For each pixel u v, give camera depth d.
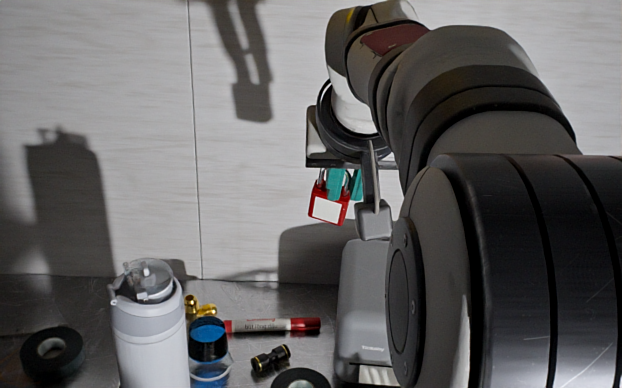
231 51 0.828
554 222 0.135
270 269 1.021
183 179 0.930
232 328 0.930
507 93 0.192
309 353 0.915
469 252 0.137
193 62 0.835
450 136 0.187
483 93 0.192
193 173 0.925
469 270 0.132
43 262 1.006
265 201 0.952
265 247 0.998
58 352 0.891
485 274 0.129
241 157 0.912
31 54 0.826
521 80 0.199
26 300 0.967
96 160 0.910
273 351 0.889
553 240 0.133
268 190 0.942
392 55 0.259
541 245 0.132
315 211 0.689
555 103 0.199
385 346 0.810
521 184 0.142
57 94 0.856
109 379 0.859
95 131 0.886
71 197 0.943
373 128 0.468
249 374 0.878
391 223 0.471
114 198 0.945
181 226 0.974
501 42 0.220
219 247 0.996
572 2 0.802
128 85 0.851
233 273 1.024
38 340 0.881
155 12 0.800
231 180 0.932
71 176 0.924
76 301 0.971
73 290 0.990
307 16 0.806
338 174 0.587
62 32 0.811
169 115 0.875
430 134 0.193
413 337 0.146
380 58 0.284
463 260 0.133
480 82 0.196
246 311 0.975
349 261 0.883
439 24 0.814
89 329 0.928
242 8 0.799
